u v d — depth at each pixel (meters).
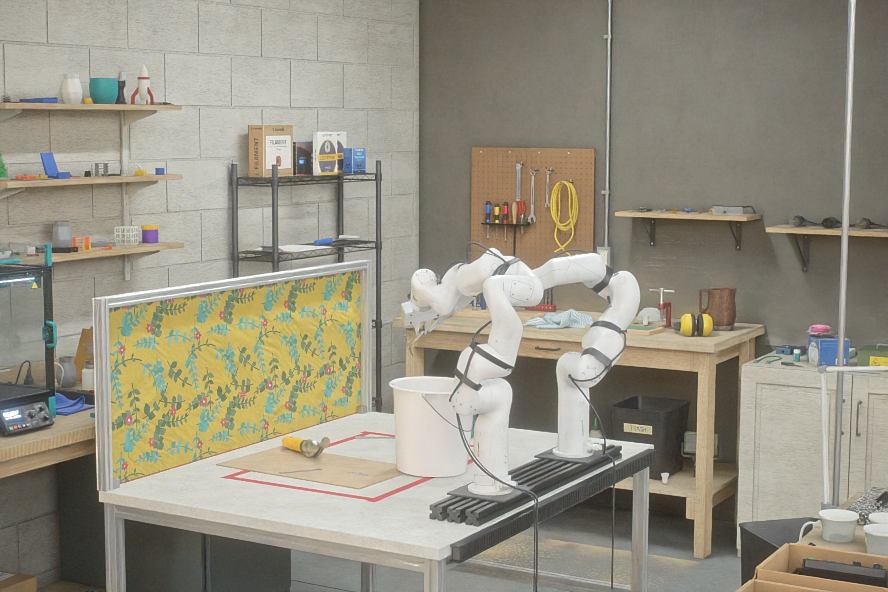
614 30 6.715
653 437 6.295
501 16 6.990
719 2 6.460
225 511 4.080
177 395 4.583
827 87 6.262
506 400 4.082
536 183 6.983
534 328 6.356
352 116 6.749
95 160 5.322
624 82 6.715
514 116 7.007
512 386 7.151
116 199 5.428
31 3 5.007
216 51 5.878
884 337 6.244
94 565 5.180
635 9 6.655
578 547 6.260
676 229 6.660
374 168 6.935
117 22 5.377
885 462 5.770
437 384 4.672
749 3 6.394
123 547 4.334
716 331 6.280
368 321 5.442
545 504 4.179
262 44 6.133
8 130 4.952
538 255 6.987
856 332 6.301
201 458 4.702
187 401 4.626
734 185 6.506
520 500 4.145
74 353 5.286
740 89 6.451
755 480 6.045
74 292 5.268
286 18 6.267
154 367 4.483
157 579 5.040
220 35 5.893
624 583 5.770
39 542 5.189
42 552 5.205
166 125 5.645
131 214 5.503
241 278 4.791
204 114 5.837
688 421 6.719
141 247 5.269
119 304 4.290
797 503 5.962
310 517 4.022
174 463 4.589
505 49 6.996
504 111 7.030
